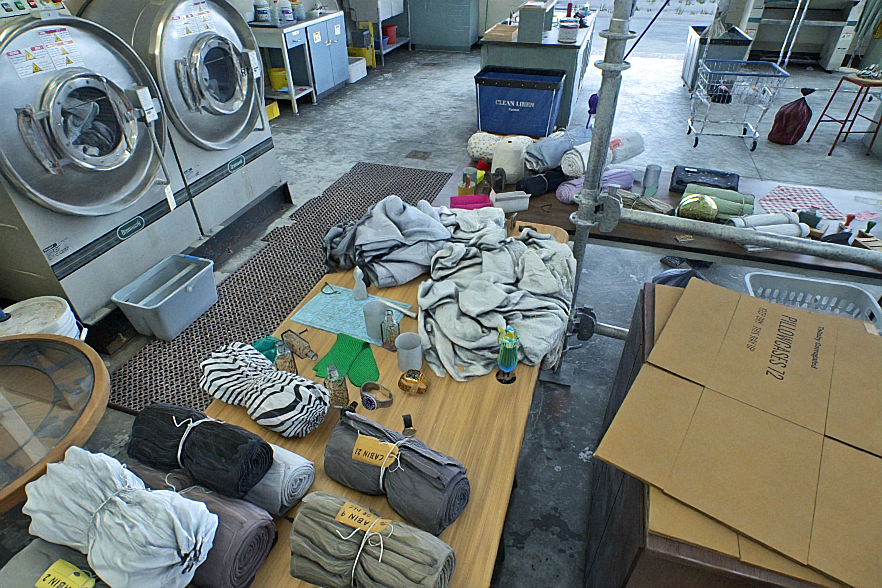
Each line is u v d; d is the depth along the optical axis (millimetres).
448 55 8194
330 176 4341
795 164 4475
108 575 751
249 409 1198
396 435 1071
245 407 1289
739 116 5568
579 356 2531
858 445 1037
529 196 2167
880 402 1128
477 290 1504
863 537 883
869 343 1285
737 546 884
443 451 1177
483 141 2564
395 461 1027
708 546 883
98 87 2248
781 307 1408
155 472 1006
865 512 920
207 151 3039
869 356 1247
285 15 5510
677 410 1116
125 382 2402
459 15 8013
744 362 1235
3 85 1942
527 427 2179
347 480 1074
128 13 2632
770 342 1293
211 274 2793
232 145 3161
